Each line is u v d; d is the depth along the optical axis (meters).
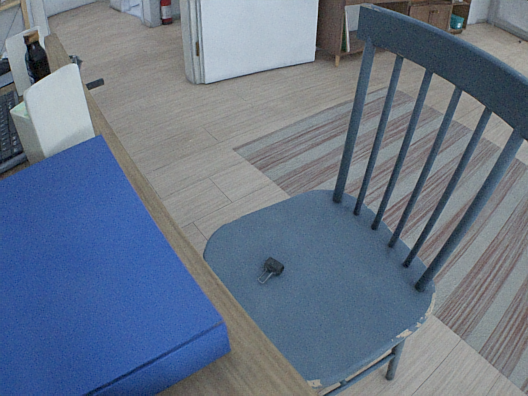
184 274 0.264
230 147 1.747
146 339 0.222
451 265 1.239
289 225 0.770
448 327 1.055
